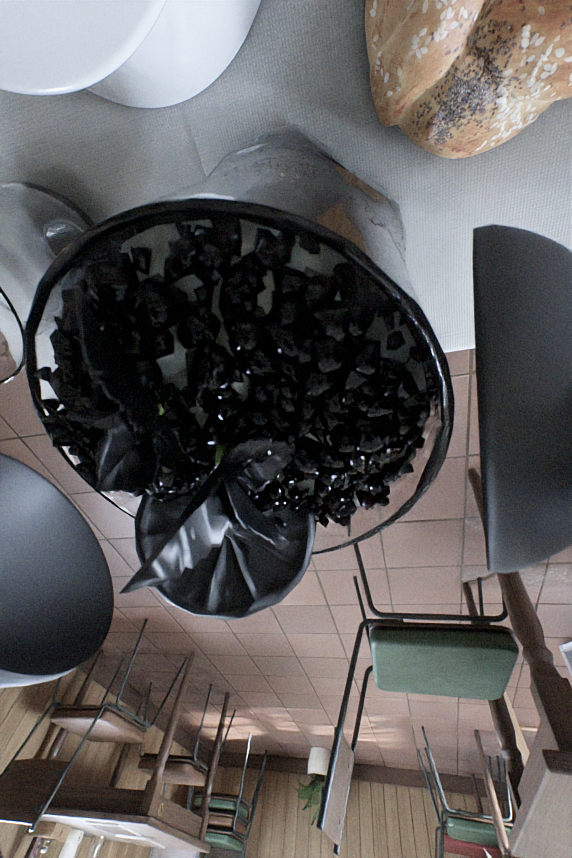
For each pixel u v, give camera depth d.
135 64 0.141
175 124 0.167
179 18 0.130
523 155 0.160
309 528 0.082
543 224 0.174
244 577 0.081
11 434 1.399
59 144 0.177
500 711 1.279
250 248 0.051
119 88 0.153
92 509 1.629
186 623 2.213
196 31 0.136
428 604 1.786
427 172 0.167
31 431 1.378
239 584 0.081
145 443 0.055
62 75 0.101
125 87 0.152
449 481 1.290
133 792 1.982
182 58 0.142
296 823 3.454
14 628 0.064
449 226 0.178
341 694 2.620
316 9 0.142
